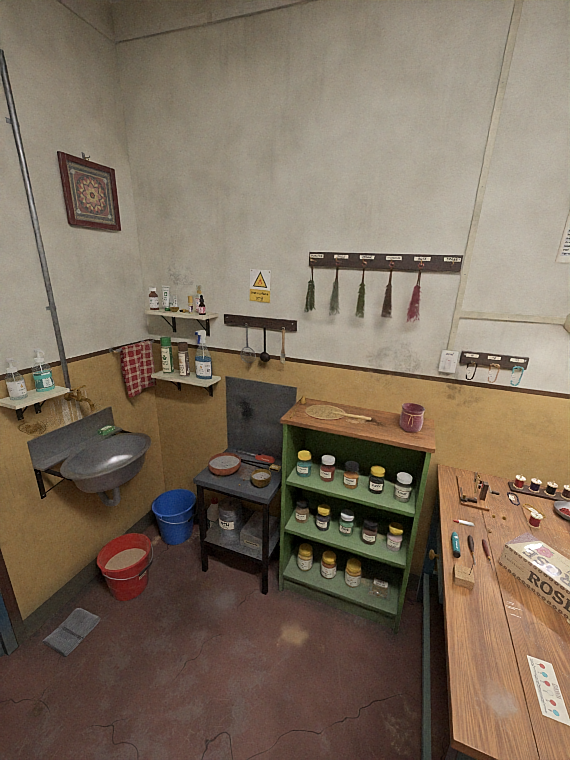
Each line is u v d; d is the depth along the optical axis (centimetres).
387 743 126.5
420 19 116.0
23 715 130.7
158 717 131.2
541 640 85.0
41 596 159.5
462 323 138.8
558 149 113.6
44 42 128.3
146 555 172.7
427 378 150.1
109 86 154.2
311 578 176.9
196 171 158.7
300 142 139.8
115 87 157.0
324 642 158.8
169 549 206.2
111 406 179.7
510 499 135.8
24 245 131.2
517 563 100.7
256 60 136.6
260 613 170.7
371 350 155.0
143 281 187.6
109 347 173.8
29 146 128.3
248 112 143.3
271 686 141.7
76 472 154.2
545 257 123.2
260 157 146.9
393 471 168.1
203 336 176.5
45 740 124.3
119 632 159.9
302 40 129.3
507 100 114.4
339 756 122.7
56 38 131.9
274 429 185.9
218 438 202.6
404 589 154.0
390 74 123.1
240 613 170.3
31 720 129.4
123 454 175.3
